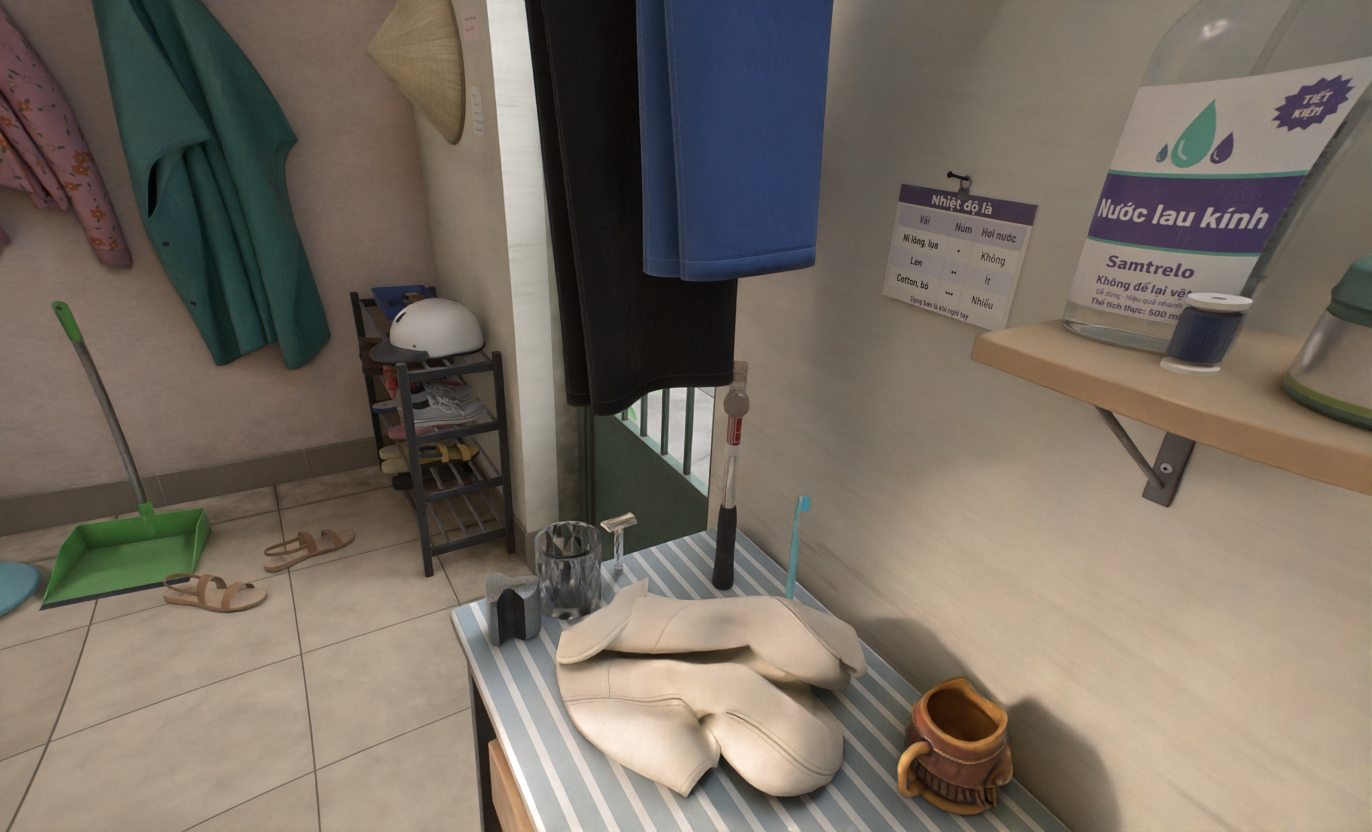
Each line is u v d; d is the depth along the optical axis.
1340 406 0.369
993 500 0.713
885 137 0.746
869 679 0.840
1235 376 0.426
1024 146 0.622
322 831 1.542
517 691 0.800
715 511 1.199
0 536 2.436
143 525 2.376
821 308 0.875
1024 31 0.610
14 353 2.277
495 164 1.855
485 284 2.160
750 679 0.695
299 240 2.404
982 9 0.637
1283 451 0.361
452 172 2.224
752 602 0.796
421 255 2.671
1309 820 0.567
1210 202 0.418
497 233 1.957
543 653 0.852
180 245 2.183
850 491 0.891
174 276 2.235
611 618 0.814
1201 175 0.418
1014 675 0.734
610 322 0.677
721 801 0.692
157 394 2.448
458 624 0.893
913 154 0.720
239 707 1.815
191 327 2.417
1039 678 0.710
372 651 1.978
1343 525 0.504
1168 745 0.623
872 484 0.855
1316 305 0.491
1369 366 0.360
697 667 0.736
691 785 0.669
